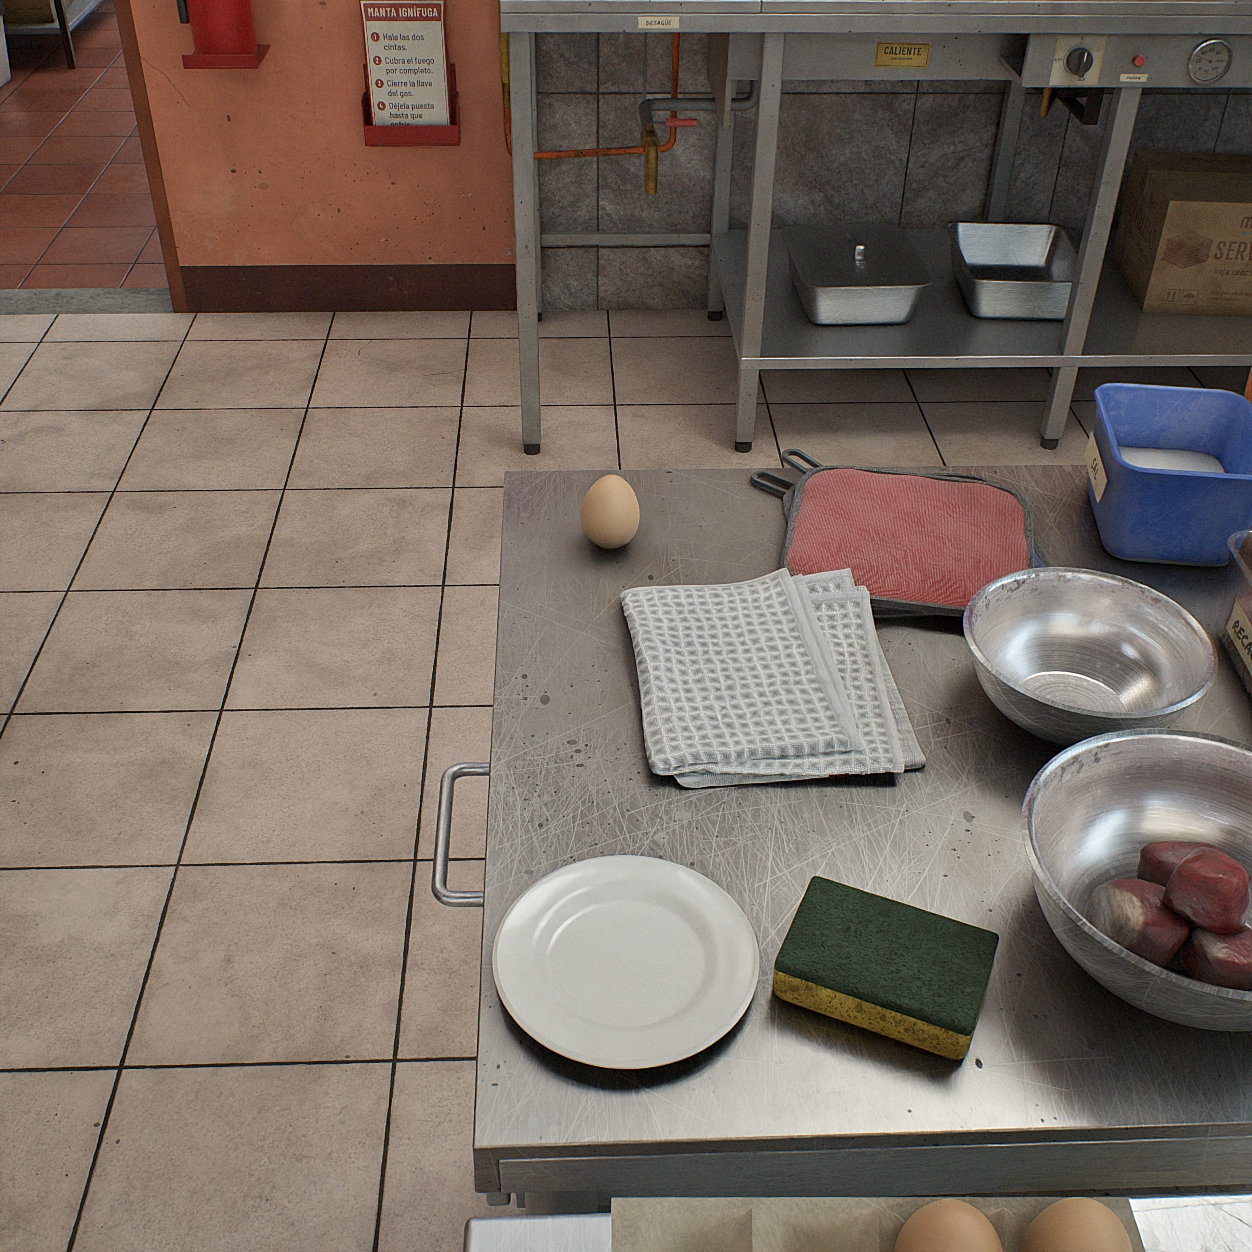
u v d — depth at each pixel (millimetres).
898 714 879
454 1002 1773
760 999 707
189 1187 1567
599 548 1027
